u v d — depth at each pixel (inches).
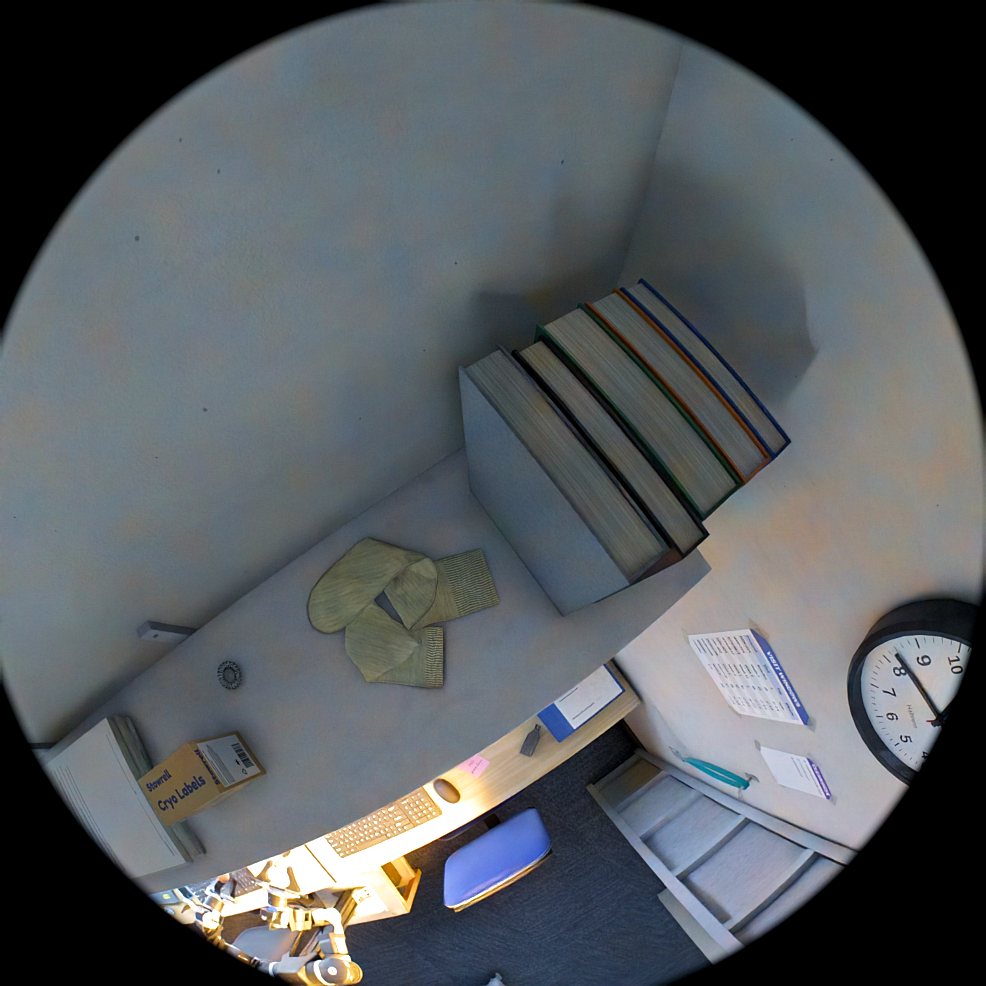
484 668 18.31
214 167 5.16
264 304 8.79
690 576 19.28
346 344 11.77
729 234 11.01
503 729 17.52
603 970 59.90
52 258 3.97
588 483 10.71
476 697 17.94
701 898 28.49
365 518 20.23
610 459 10.75
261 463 13.56
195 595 17.13
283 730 17.38
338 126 5.96
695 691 36.76
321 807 16.31
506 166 9.15
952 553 8.18
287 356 10.67
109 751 14.61
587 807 75.59
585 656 18.38
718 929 21.33
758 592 20.85
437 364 15.39
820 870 20.01
